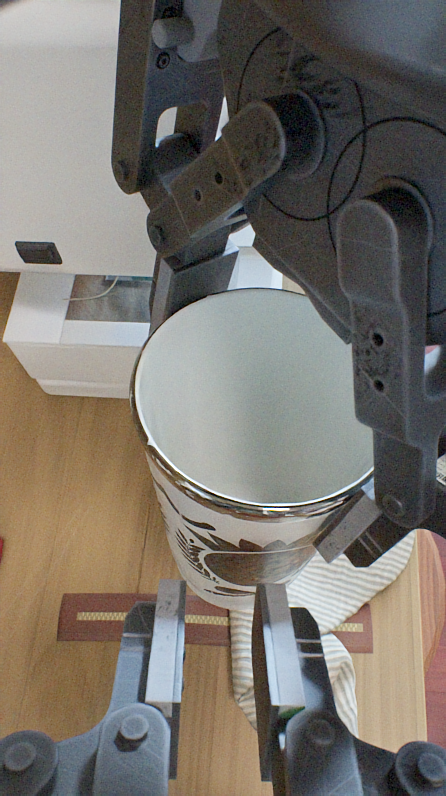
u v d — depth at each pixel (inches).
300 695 4.69
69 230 11.47
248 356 7.86
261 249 5.15
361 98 3.73
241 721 14.57
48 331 15.50
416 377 4.15
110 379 16.90
